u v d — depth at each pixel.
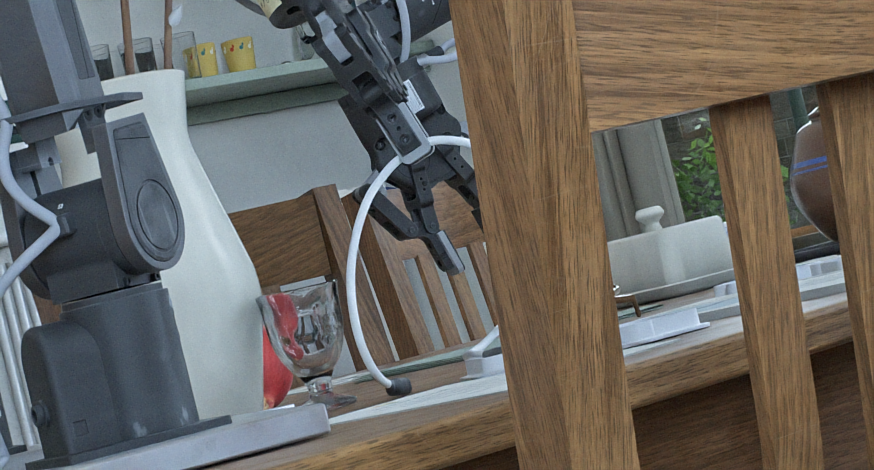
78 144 1.659
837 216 1.006
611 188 5.076
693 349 1.316
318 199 2.767
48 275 1.330
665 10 0.942
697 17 0.947
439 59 1.918
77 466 1.242
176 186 1.657
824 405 1.461
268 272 2.732
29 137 1.322
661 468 1.373
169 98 1.672
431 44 5.229
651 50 0.938
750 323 0.974
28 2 1.305
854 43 0.975
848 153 1.002
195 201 1.662
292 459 1.162
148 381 1.311
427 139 1.582
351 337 2.760
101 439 1.304
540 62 0.911
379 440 1.180
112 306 1.310
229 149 5.227
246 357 1.664
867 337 1.006
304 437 1.291
